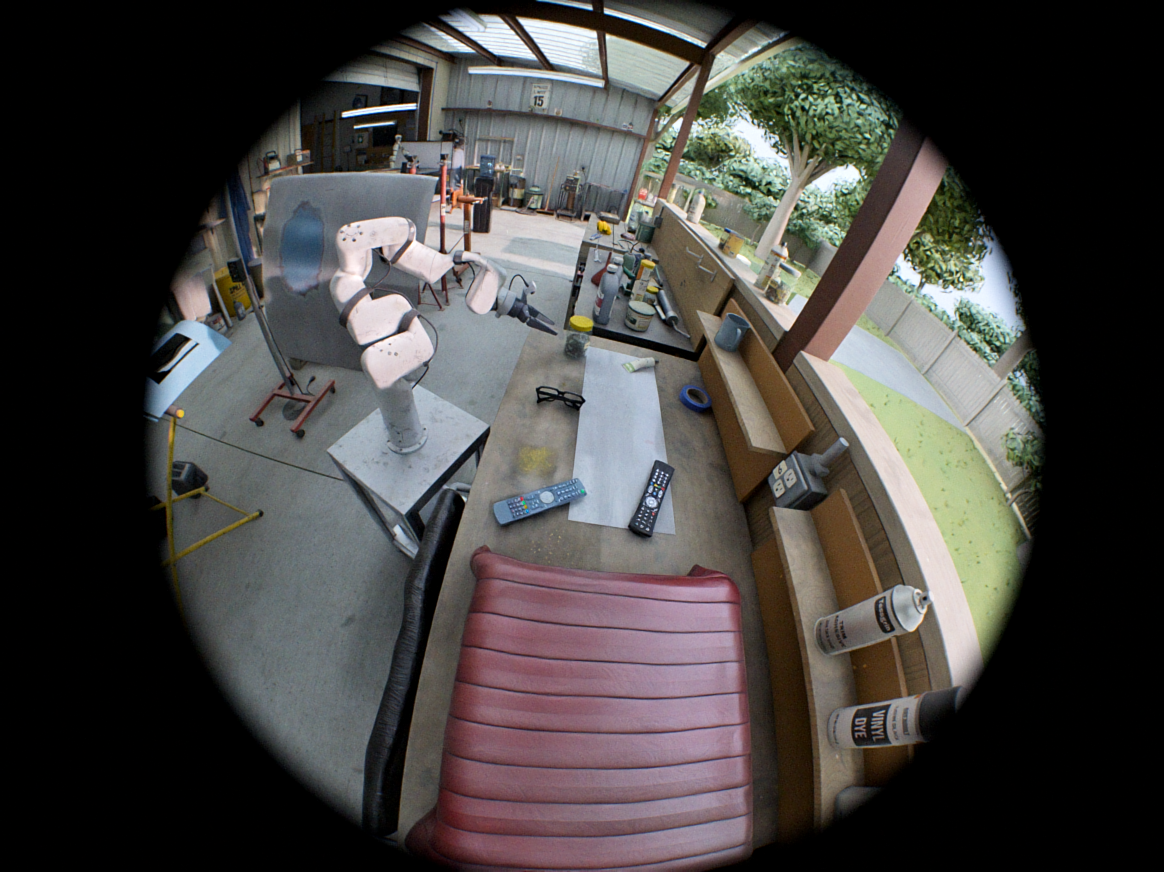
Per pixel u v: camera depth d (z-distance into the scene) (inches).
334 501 51.89
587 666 14.35
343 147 185.01
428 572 22.72
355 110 159.59
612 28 59.16
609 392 38.58
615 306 55.07
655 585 17.94
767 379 30.30
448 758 9.98
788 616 20.85
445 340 92.03
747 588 25.44
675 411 39.34
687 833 8.71
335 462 30.05
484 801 8.75
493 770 9.93
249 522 42.42
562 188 224.72
